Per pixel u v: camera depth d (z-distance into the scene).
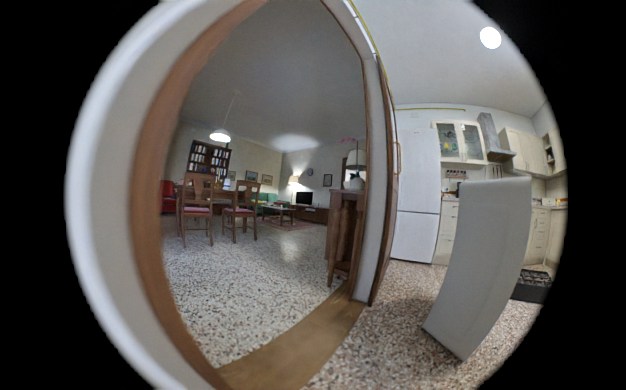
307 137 4.432
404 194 1.601
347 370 0.288
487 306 0.162
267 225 3.289
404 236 1.557
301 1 0.486
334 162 4.525
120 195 0.053
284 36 1.005
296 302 0.802
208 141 3.406
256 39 0.988
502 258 0.183
